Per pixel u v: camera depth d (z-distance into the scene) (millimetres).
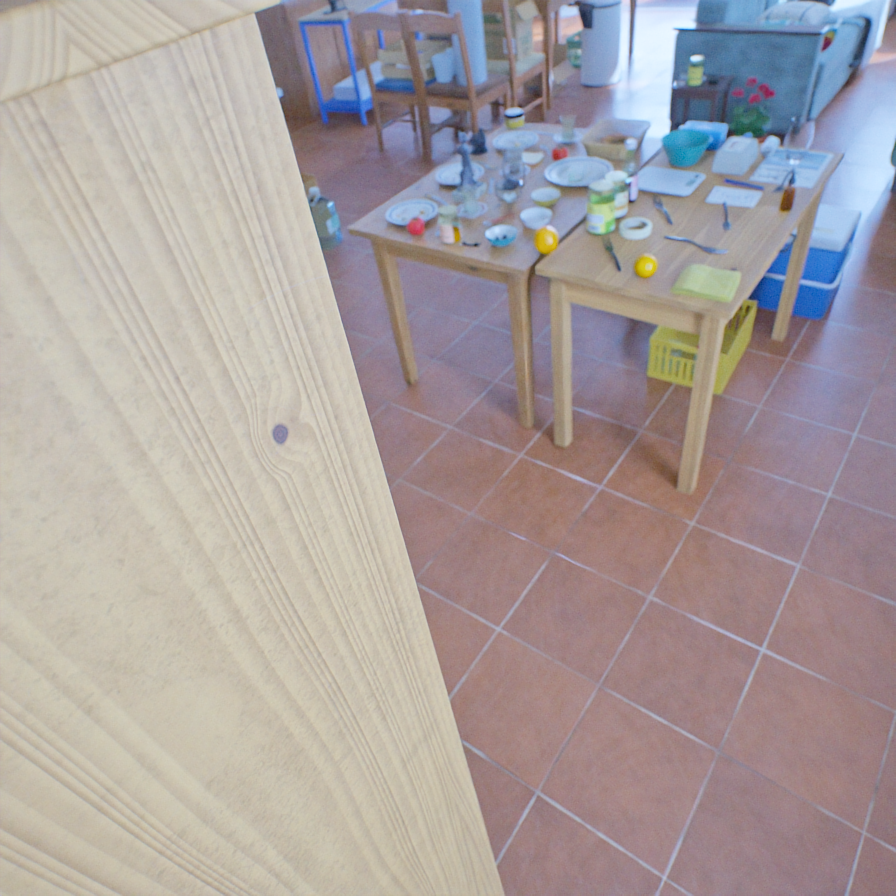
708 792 1626
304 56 5501
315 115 5818
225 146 260
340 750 497
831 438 2403
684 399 2644
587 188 2424
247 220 280
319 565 400
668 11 6896
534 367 2906
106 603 286
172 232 254
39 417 237
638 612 1997
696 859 1529
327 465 375
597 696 1829
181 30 225
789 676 1805
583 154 2650
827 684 1778
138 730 326
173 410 281
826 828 1542
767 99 3828
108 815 328
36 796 290
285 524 363
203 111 249
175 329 269
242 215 277
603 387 2756
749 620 1936
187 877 397
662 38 6229
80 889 330
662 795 1633
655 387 2717
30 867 300
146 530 290
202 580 327
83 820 316
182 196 253
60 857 312
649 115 4874
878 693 1745
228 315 288
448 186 2587
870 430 2408
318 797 494
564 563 2155
